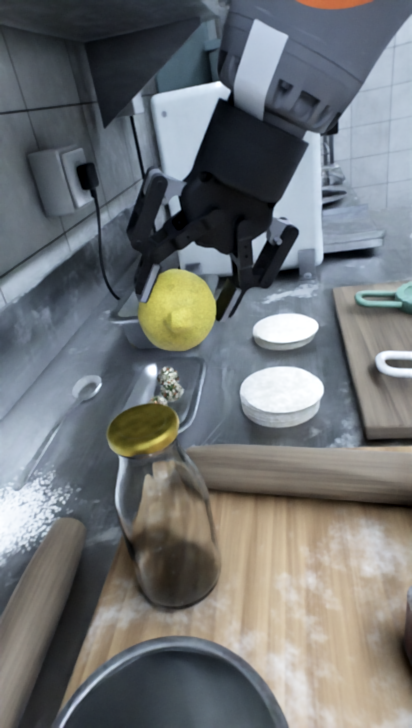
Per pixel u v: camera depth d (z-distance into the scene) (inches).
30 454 22.29
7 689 11.94
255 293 35.03
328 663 11.37
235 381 24.84
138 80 41.30
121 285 41.78
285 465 15.19
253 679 6.76
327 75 11.96
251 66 12.09
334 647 11.65
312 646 11.74
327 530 14.54
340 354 25.49
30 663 12.62
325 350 26.11
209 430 21.56
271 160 13.39
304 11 11.21
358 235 37.61
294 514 15.26
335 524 14.69
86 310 35.98
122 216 45.08
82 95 40.53
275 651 11.78
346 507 15.18
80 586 15.61
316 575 13.33
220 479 15.80
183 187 14.46
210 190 14.50
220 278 39.15
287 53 11.66
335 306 29.50
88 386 26.56
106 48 40.54
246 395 21.75
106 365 28.88
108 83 41.77
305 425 20.77
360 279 33.95
